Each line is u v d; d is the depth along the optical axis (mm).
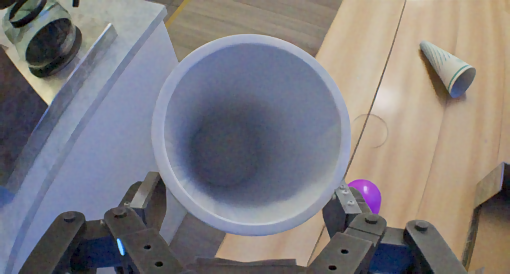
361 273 108
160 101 145
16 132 614
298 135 197
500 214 431
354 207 141
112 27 784
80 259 120
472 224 445
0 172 593
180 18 2084
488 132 508
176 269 93
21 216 646
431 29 603
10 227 635
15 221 641
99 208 928
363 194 438
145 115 992
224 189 230
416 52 581
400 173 492
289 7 2065
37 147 689
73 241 109
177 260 97
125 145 951
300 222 151
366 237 119
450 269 99
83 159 799
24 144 647
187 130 209
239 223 146
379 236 119
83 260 120
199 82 172
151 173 163
